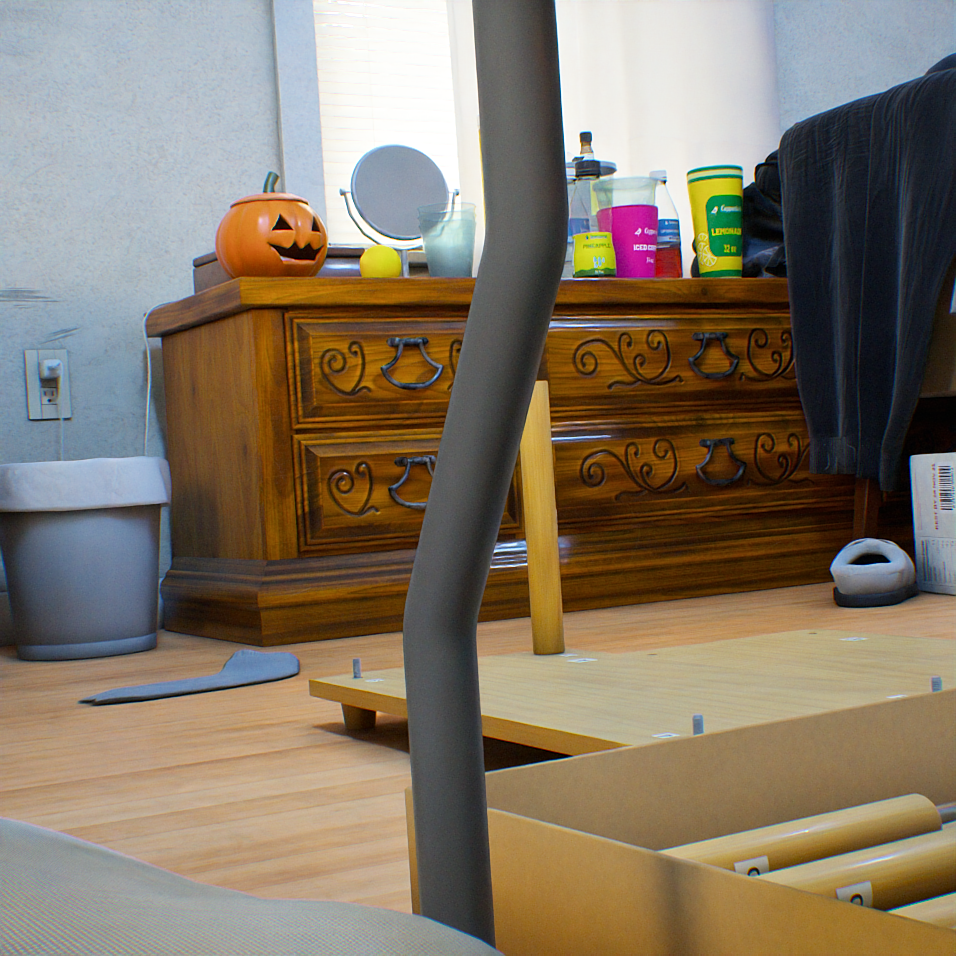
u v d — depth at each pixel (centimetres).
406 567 245.1
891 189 255.8
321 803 117.3
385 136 304.5
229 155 286.1
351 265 269.6
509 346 49.3
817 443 271.7
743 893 60.3
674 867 63.7
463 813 54.4
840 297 266.0
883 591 236.1
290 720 159.4
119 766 138.8
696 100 323.7
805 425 283.6
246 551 243.7
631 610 254.4
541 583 161.1
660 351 268.5
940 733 102.0
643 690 131.8
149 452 277.5
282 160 289.7
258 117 288.9
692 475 271.0
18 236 267.9
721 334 273.0
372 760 133.8
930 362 261.6
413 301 245.6
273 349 237.8
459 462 51.4
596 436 262.5
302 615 236.1
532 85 47.8
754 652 163.9
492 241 48.4
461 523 52.2
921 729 101.1
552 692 134.0
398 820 109.8
